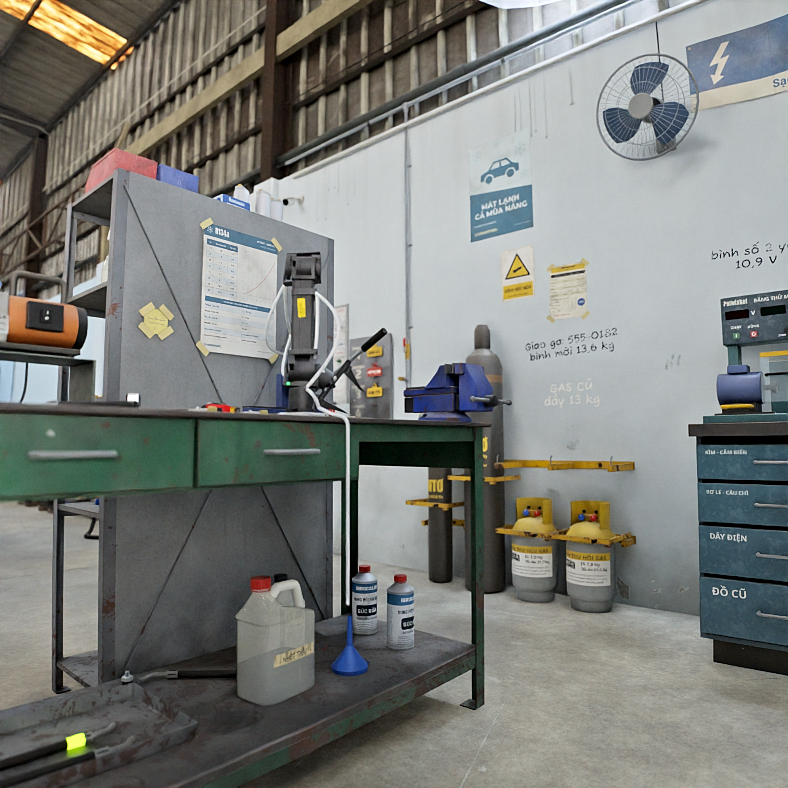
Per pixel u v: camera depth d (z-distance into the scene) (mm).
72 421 916
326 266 2289
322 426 1317
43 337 1269
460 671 1682
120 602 1618
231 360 1942
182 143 6544
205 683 1488
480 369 1749
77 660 1823
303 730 1245
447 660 1659
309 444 1286
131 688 1392
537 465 3182
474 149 3579
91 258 7558
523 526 2954
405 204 3877
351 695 1426
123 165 1816
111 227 1680
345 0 4484
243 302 1981
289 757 1208
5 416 844
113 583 1606
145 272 1729
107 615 1587
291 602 1696
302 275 1439
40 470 876
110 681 1482
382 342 3946
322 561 2192
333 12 4571
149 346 1728
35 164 9435
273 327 2070
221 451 1119
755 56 2558
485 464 3134
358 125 4439
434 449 1935
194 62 6169
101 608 1585
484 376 1741
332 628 1955
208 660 1650
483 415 3155
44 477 880
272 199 2444
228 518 1900
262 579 1418
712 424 1996
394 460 2046
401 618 1753
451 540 3370
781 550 1866
